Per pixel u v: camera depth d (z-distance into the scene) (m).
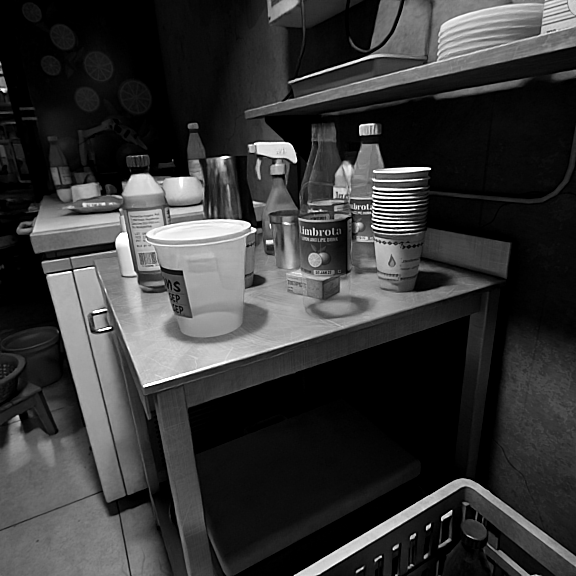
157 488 1.138
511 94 0.589
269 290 0.656
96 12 1.837
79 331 1.013
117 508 1.259
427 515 0.577
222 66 1.464
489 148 0.635
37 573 1.075
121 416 1.127
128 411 1.132
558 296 0.589
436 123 0.712
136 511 1.245
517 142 0.595
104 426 1.112
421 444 0.926
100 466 1.139
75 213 1.225
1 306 3.107
